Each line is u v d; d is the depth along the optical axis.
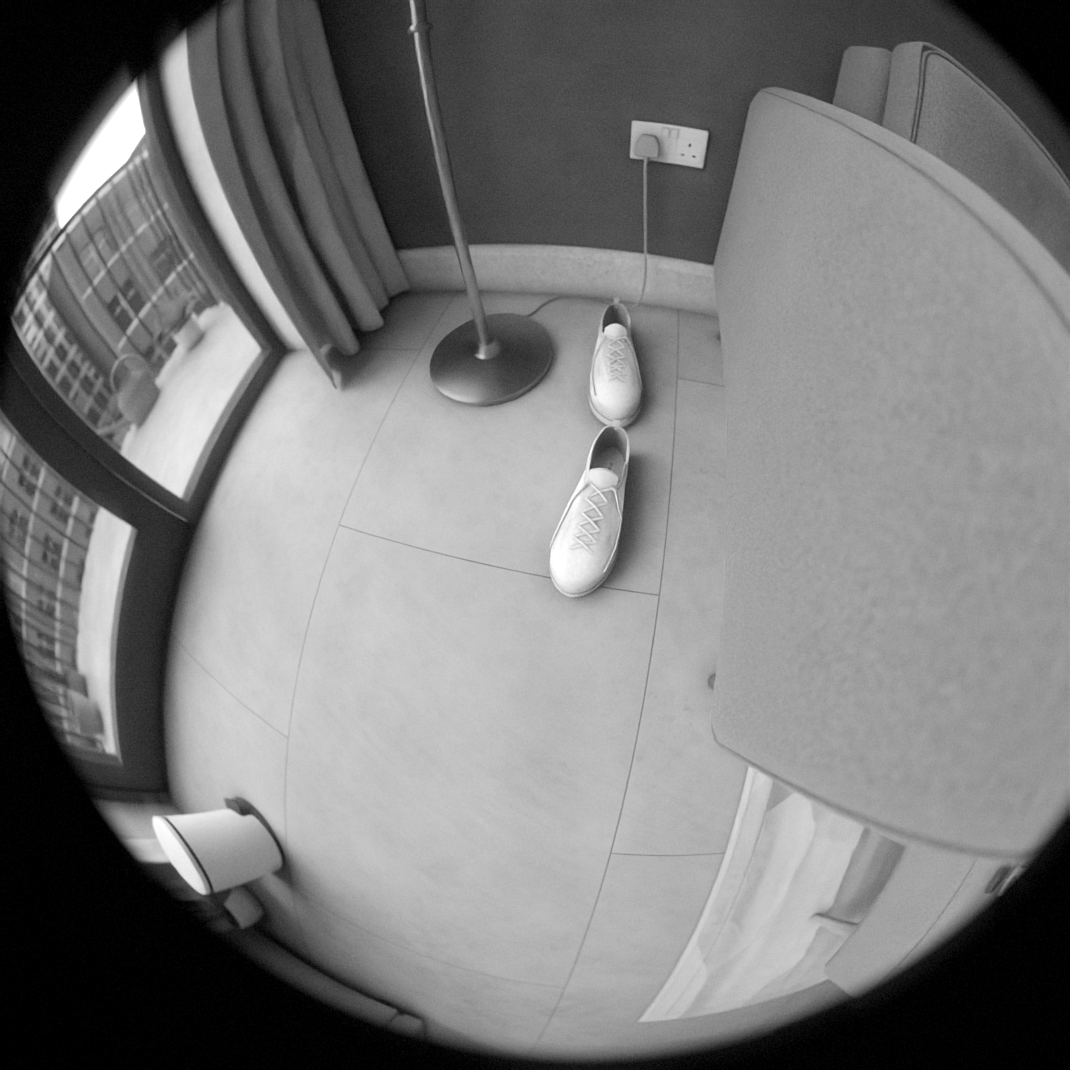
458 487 0.651
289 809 0.328
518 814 0.395
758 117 0.328
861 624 0.148
